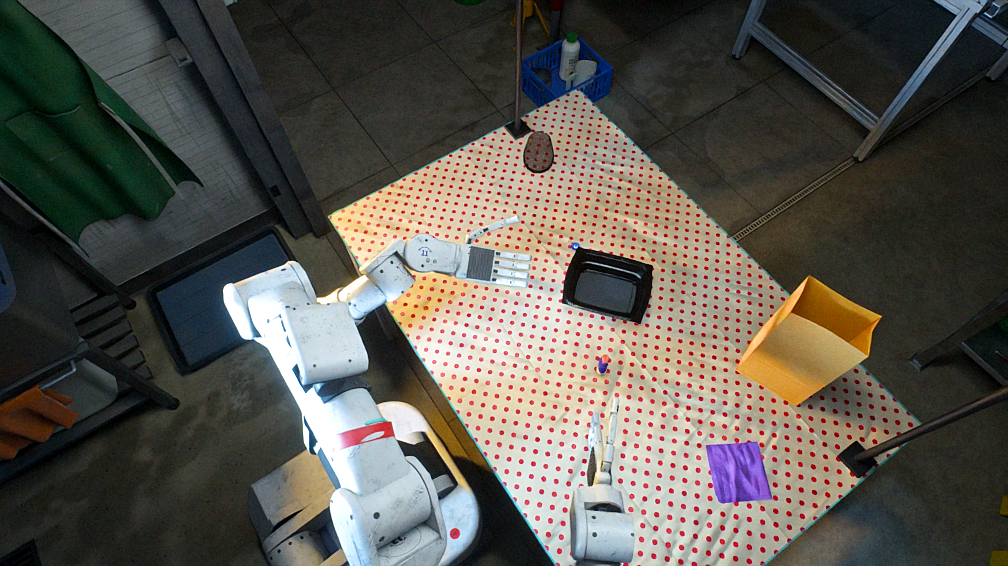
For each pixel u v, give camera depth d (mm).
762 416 1405
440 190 1730
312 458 1797
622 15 3293
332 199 2722
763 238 2595
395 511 898
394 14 3320
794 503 1313
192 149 2159
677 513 1306
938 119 2906
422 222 1678
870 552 2001
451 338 1509
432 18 3300
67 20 1638
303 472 1777
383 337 2394
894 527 2037
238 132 2043
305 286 1102
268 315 1012
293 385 971
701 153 2823
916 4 3308
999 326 2108
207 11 1644
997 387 2266
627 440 1382
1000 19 3242
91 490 2127
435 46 3193
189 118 2063
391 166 2809
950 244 2569
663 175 1746
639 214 1682
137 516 2083
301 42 3221
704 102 2978
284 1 3384
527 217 1682
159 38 1812
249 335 1076
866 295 2457
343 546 926
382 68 3119
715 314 1532
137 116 1830
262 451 2185
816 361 1246
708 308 1540
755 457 1356
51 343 1703
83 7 1637
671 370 1462
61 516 2086
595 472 1090
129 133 1793
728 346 1490
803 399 1374
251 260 2534
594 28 3246
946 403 2239
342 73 3105
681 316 1530
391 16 3312
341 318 913
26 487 2134
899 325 2392
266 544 1701
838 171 2765
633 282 1578
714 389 1438
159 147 2037
